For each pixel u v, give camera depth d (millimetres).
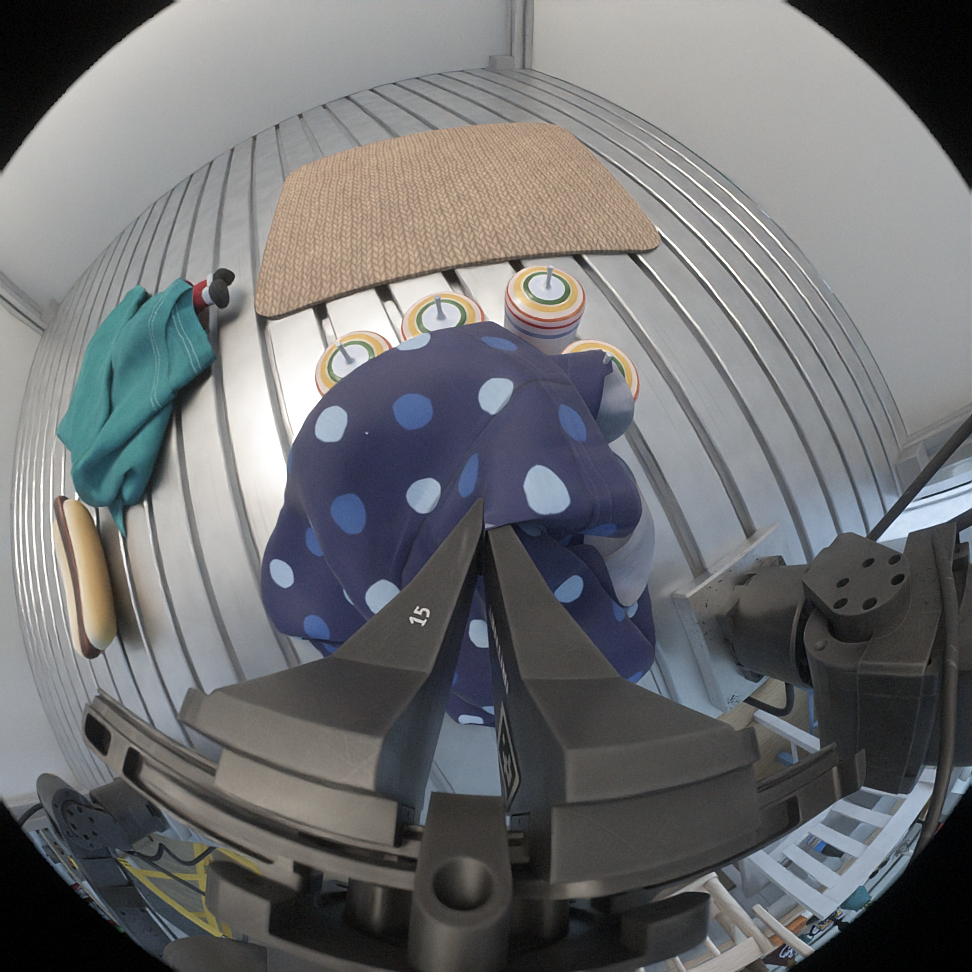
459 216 241
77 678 167
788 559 166
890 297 155
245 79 211
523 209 242
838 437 200
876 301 178
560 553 136
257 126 334
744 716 842
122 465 181
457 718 158
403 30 239
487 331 143
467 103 316
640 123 306
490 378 123
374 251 235
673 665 175
